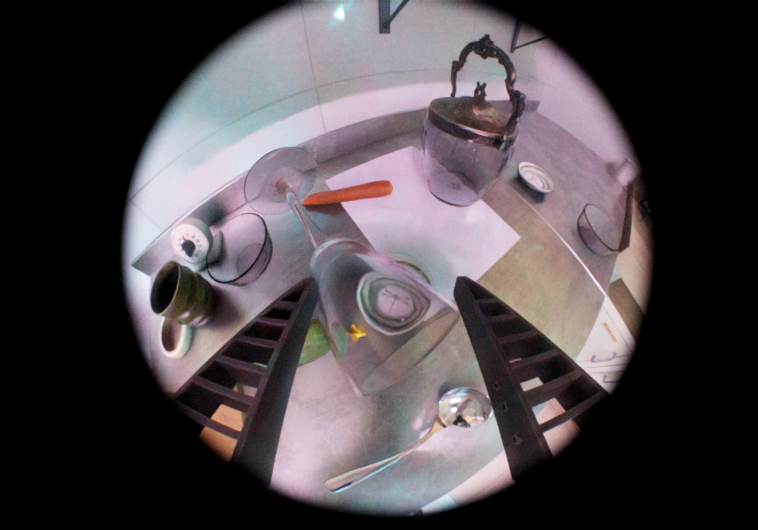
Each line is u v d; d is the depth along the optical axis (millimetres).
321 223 299
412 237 284
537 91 564
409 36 242
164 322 188
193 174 225
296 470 126
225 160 254
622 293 316
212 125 196
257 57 162
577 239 283
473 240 281
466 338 214
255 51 153
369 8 171
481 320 65
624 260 270
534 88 539
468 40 285
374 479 127
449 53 305
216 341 202
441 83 373
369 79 293
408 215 304
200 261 244
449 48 293
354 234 288
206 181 253
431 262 264
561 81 467
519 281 247
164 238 235
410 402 179
